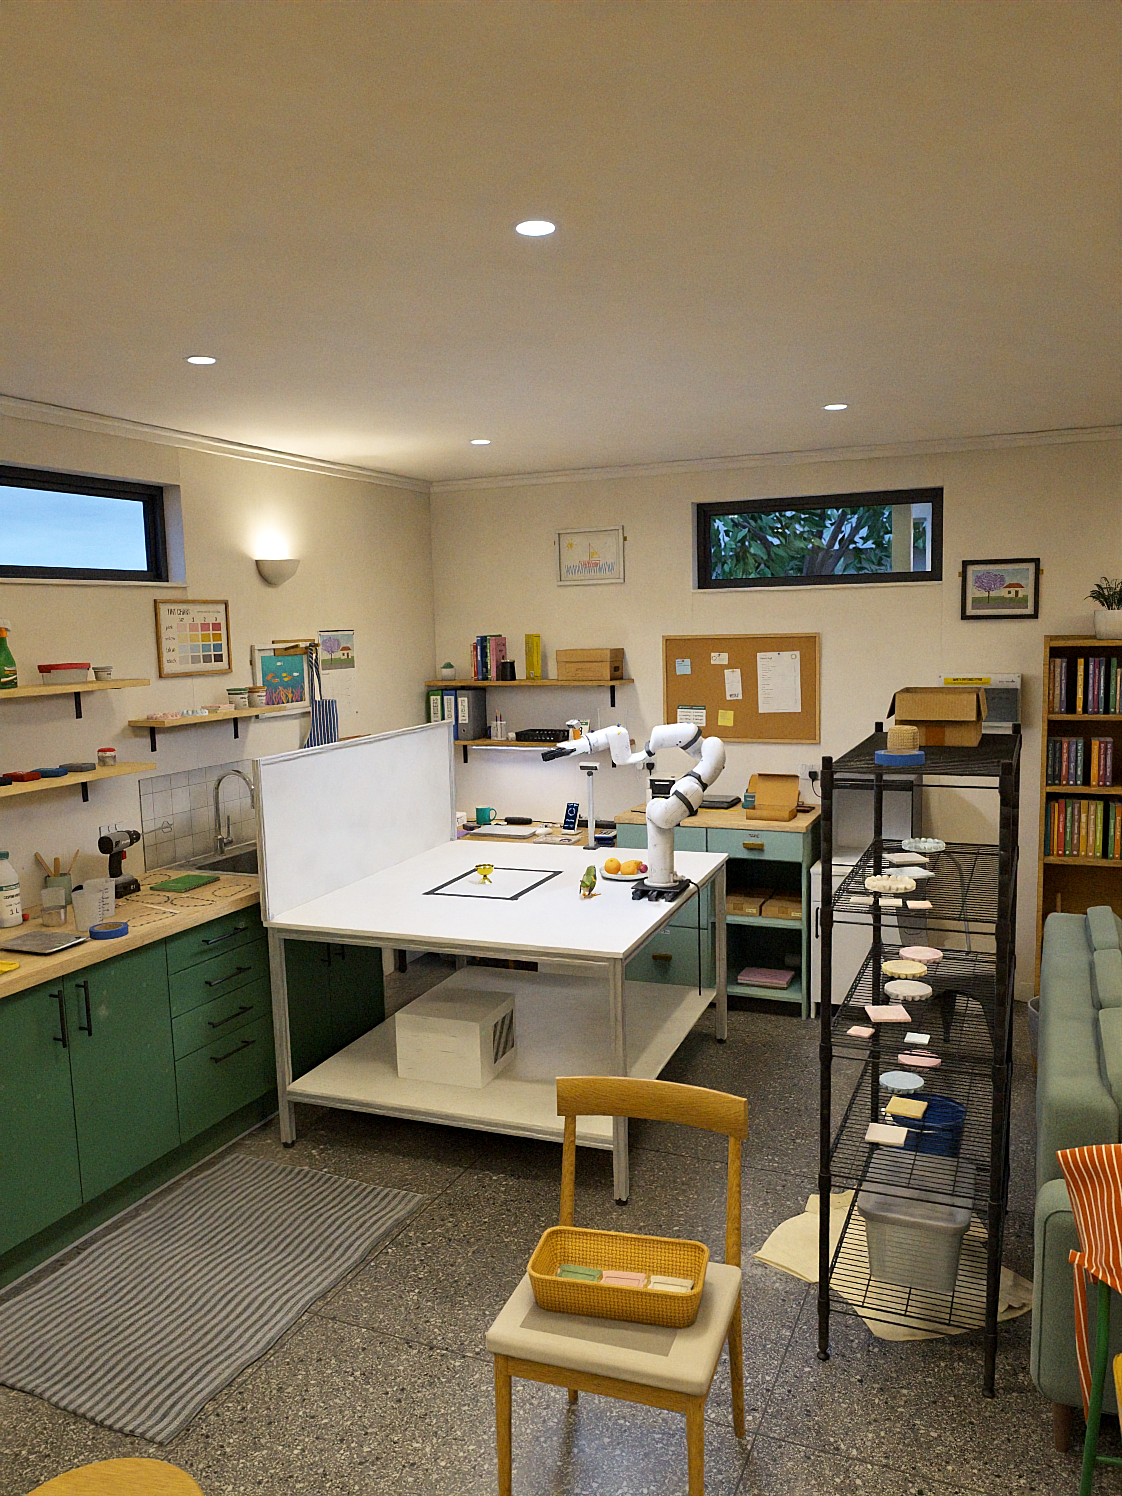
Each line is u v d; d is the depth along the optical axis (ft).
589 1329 7.032
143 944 11.139
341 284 8.236
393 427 14.270
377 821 14.816
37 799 12.357
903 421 14.766
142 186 6.293
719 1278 7.544
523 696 19.777
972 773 7.983
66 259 7.481
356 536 17.962
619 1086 8.156
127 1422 8.316
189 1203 11.572
